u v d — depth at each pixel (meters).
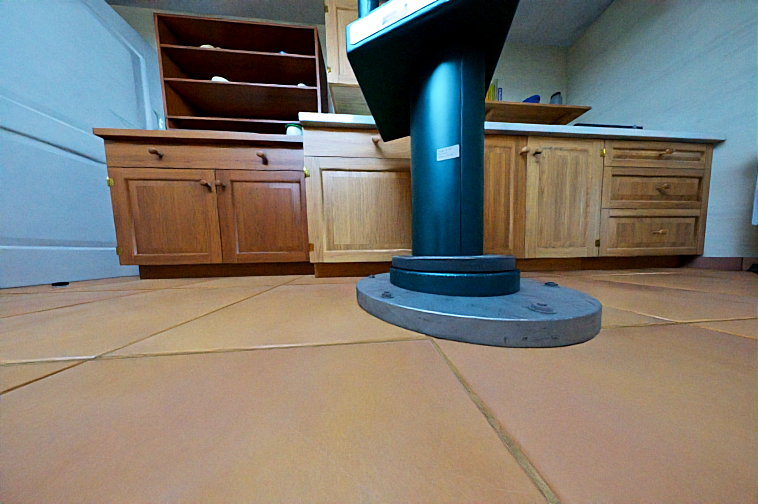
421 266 0.308
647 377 0.137
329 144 0.637
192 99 0.997
